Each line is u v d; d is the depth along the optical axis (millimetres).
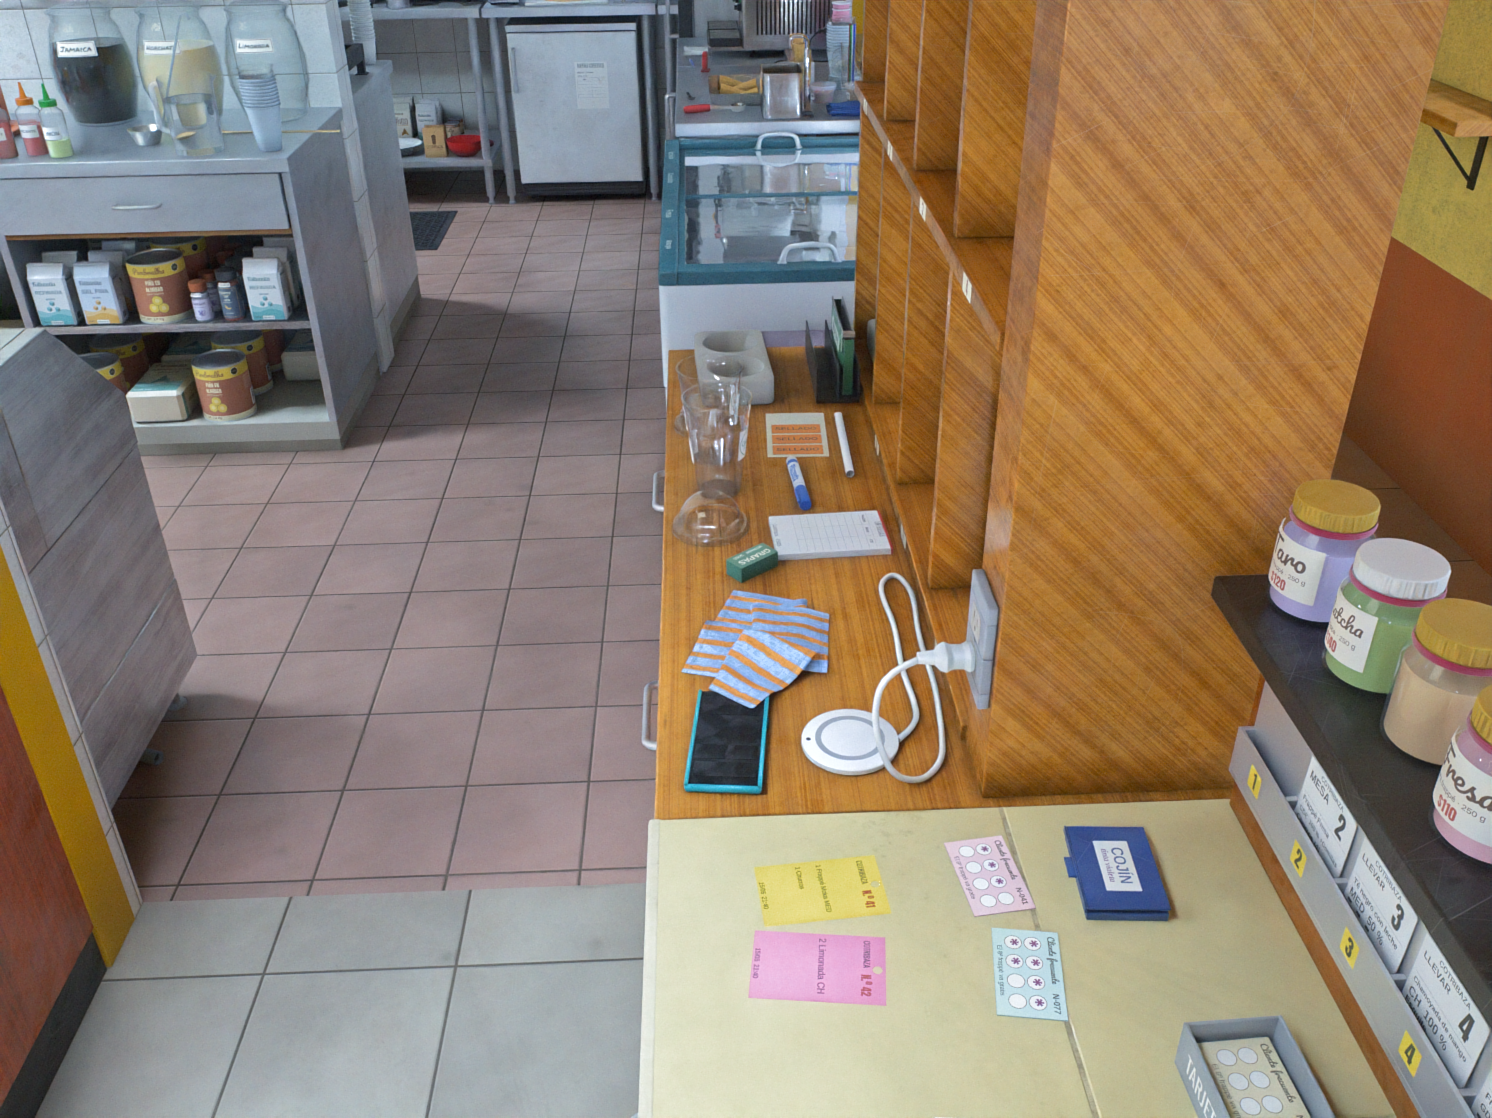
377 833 2510
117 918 2259
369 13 4560
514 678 2942
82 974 2139
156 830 2524
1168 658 1177
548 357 4597
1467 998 826
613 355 4606
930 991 1031
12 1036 1918
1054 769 1240
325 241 3849
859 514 1727
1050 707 1201
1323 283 998
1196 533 1110
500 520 3578
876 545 1657
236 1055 2073
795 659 1425
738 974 1048
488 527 3544
